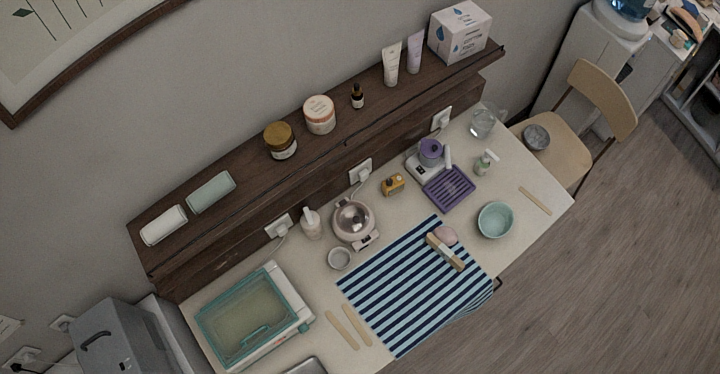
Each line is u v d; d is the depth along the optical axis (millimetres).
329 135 939
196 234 844
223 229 848
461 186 1312
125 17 489
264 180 895
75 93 528
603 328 1802
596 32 1512
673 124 2346
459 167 1360
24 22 363
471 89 1346
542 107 2158
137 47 557
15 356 832
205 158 892
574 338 1795
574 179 1664
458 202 1284
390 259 1232
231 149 932
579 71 1580
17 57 389
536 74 1922
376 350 1119
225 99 795
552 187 1320
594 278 1921
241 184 892
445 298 1177
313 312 1170
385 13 893
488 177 1342
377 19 895
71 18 420
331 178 1213
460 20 938
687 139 2292
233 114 845
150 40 566
